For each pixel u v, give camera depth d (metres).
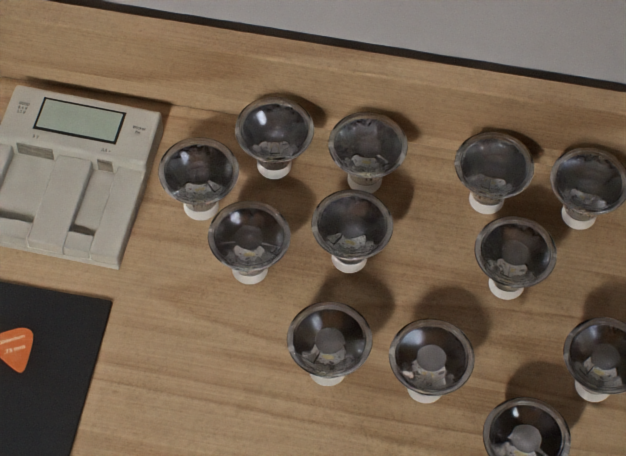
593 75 0.998
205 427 0.929
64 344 0.950
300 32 1.013
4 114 1.040
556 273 0.990
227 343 0.958
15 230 0.976
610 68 0.989
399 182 1.022
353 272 0.975
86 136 1.003
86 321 0.958
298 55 0.985
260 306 0.972
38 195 1.001
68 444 0.916
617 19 0.947
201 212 0.983
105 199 1.001
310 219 1.005
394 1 0.969
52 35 1.003
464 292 0.981
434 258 0.993
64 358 0.945
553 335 0.967
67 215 0.983
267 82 1.005
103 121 1.009
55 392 0.933
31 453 0.913
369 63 0.984
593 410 0.942
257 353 0.955
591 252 0.999
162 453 0.920
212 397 0.939
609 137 0.991
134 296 0.973
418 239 1.000
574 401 0.945
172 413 0.933
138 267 0.983
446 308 0.975
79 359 0.945
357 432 0.930
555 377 0.952
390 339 0.962
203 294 0.975
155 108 1.046
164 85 1.029
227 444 0.924
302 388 0.944
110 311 0.967
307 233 1.000
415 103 0.997
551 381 0.951
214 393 0.940
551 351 0.961
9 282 0.975
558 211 1.014
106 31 0.991
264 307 0.971
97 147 1.000
